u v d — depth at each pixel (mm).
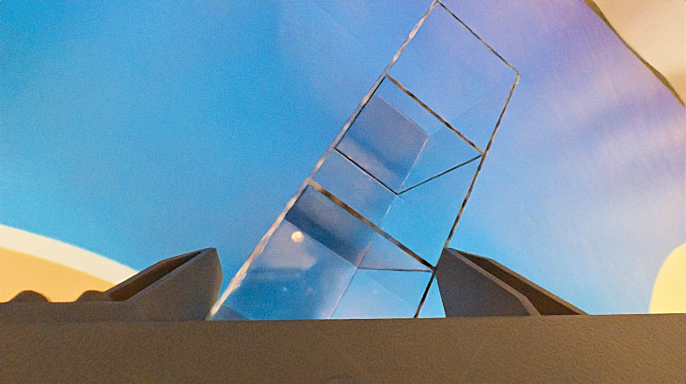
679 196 327
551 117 280
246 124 176
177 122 162
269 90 186
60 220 134
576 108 298
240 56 185
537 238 235
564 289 232
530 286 75
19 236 128
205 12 184
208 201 158
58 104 145
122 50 161
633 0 344
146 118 157
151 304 59
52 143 140
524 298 58
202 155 163
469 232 213
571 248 246
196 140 164
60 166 139
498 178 236
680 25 334
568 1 346
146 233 145
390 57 228
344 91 205
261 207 167
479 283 74
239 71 182
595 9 525
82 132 146
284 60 195
